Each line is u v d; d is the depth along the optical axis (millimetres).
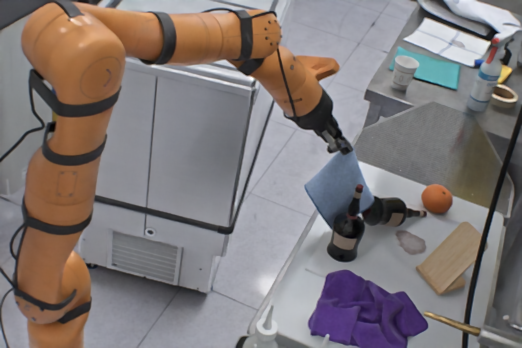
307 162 3237
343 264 1323
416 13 2538
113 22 829
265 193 3000
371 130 1733
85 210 898
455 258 1298
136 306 2381
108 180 2133
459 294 1307
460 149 1732
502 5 719
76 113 767
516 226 2077
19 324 2233
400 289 1292
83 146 814
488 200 1575
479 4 2579
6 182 2670
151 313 2367
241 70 1049
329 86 3855
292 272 1286
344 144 1186
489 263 1397
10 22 2290
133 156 2061
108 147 2058
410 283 1309
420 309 1260
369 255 1355
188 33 880
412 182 1581
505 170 1175
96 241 2353
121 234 2310
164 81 1890
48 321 1013
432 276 1317
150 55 877
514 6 714
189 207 2138
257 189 3013
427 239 1424
